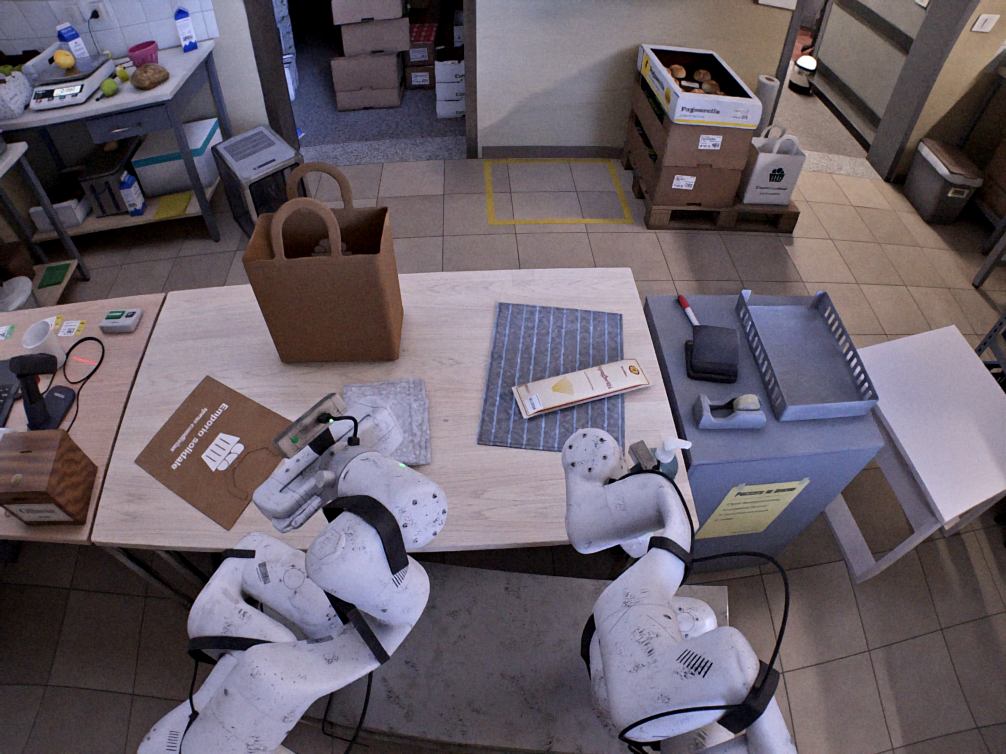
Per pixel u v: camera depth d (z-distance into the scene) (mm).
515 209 2831
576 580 1076
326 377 1247
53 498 911
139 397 1201
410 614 583
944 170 2730
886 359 1642
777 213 2713
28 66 1992
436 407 1209
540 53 2633
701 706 453
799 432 1214
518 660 984
